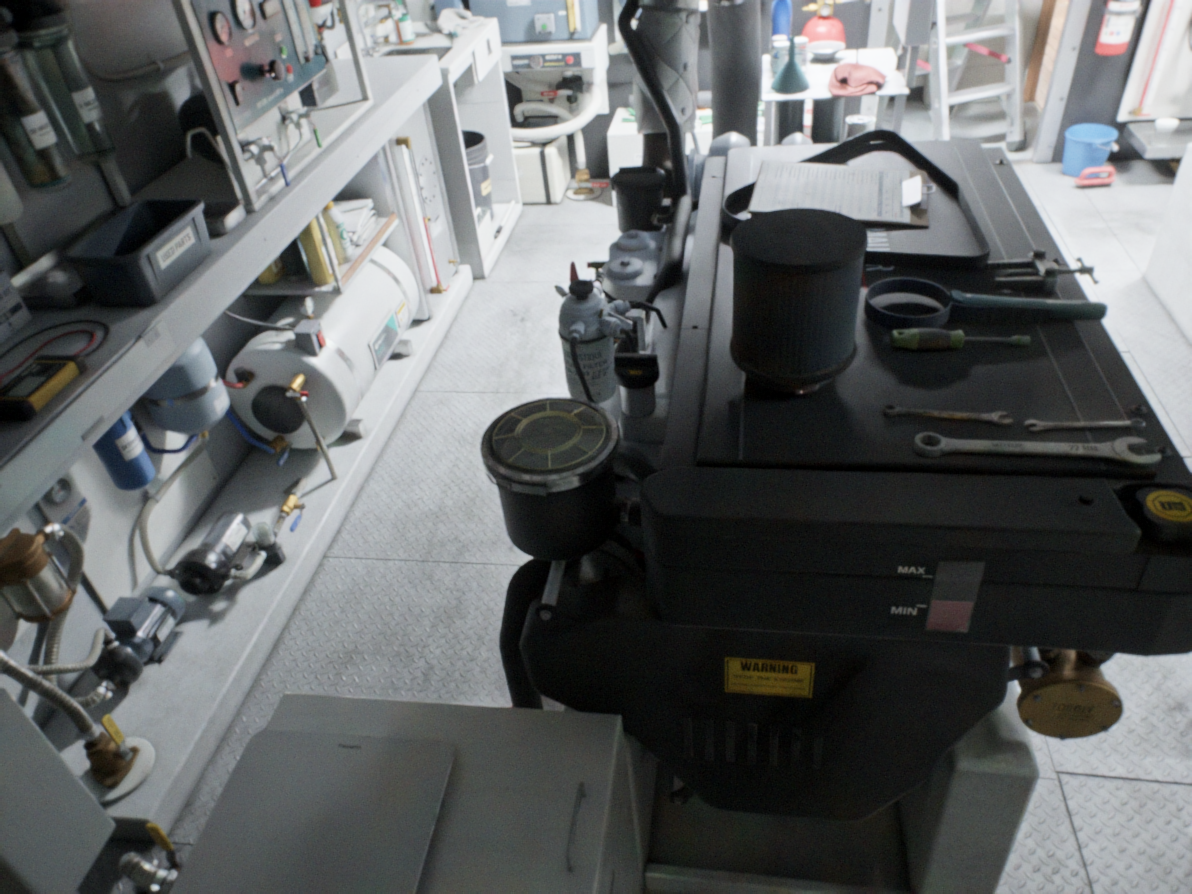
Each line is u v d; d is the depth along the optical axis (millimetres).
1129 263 3401
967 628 1068
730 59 2735
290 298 2747
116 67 2177
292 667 2169
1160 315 3097
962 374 1190
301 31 2310
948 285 1382
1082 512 974
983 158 1767
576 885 1100
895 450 1075
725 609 1108
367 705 1338
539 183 4269
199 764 1948
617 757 1256
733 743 1333
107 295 1756
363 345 2705
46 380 1510
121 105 2194
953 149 1818
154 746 1928
